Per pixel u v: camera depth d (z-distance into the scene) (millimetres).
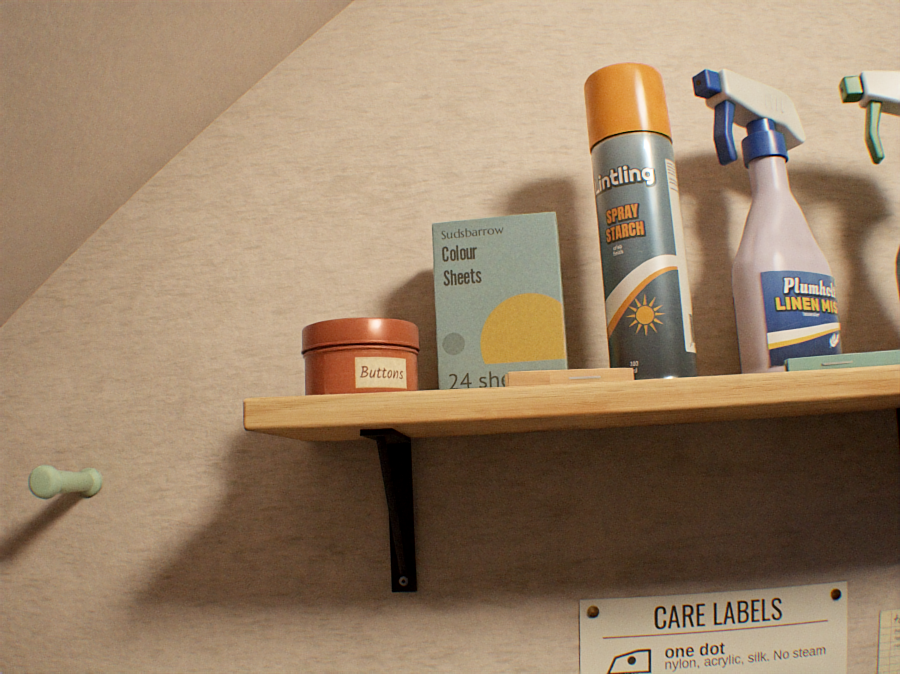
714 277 602
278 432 452
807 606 554
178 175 634
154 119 577
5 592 581
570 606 565
